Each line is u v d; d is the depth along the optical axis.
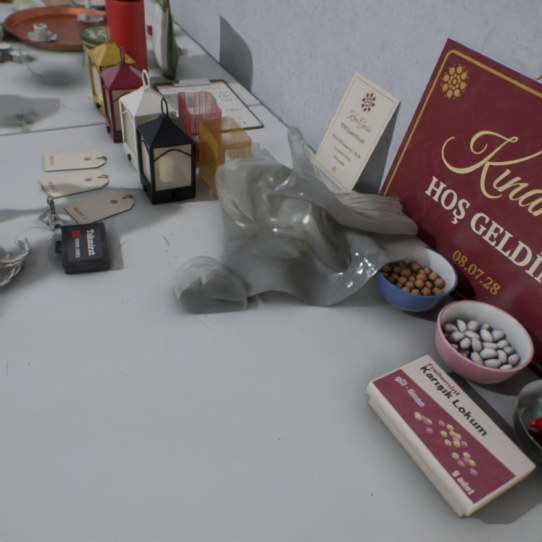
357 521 0.460
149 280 0.655
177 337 0.591
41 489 0.451
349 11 0.826
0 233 0.691
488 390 0.584
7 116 0.924
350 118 0.852
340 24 0.853
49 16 1.318
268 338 0.605
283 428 0.519
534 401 0.557
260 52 1.103
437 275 0.672
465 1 0.639
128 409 0.516
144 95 0.788
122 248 0.695
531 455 0.502
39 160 0.832
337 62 0.884
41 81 1.044
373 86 0.814
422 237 0.725
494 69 0.608
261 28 1.075
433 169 0.696
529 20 0.576
